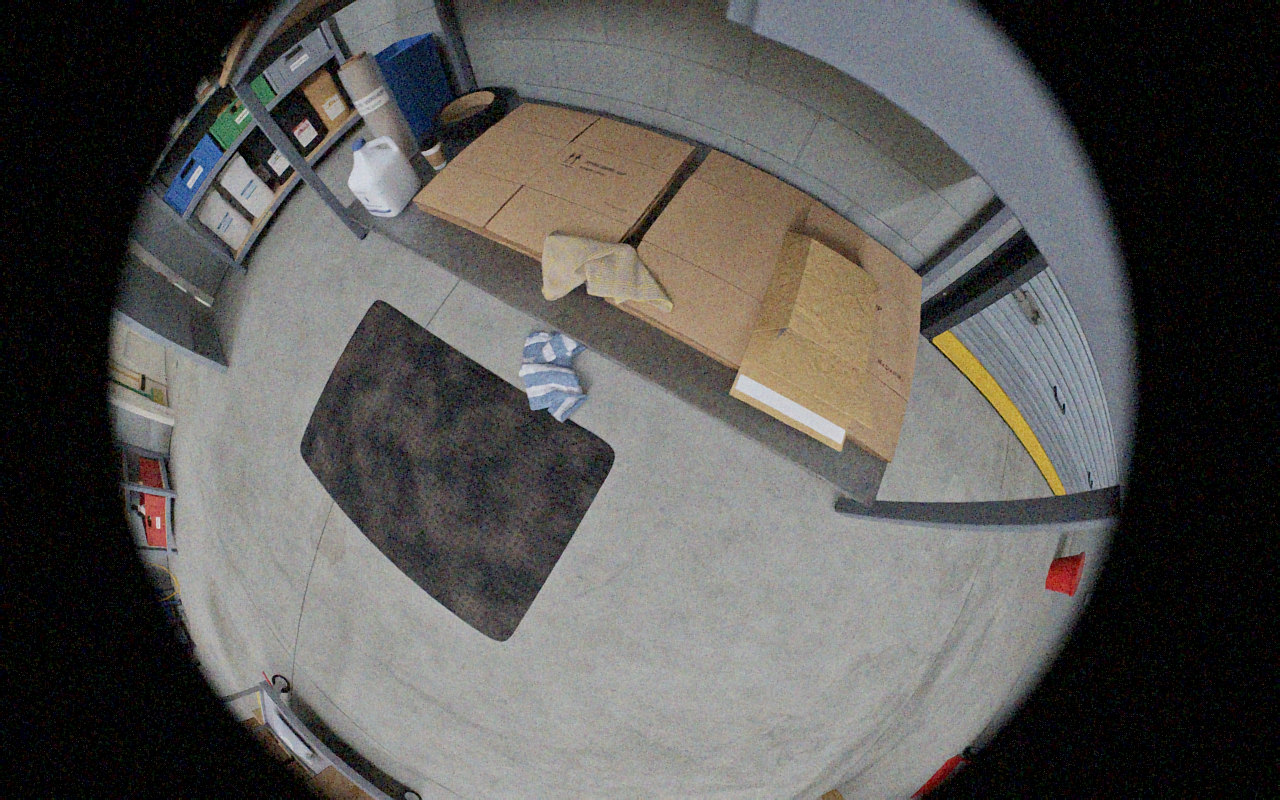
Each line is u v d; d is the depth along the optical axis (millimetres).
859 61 50
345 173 1072
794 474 734
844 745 454
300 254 942
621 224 678
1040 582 483
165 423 612
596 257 619
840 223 709
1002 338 584
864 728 469
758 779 445
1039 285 360
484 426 754
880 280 666
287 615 556
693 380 630
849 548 677
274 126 350
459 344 820
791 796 380
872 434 568
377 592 635
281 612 554
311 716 392
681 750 517
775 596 654
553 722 551
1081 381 319
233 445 715
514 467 731
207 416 739
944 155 404
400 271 887
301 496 692
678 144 759
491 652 611
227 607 475
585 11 531
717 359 630
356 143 530
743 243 678
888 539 676
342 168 1090
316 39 475
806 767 439
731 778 459
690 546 695
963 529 308
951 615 568
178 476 618
